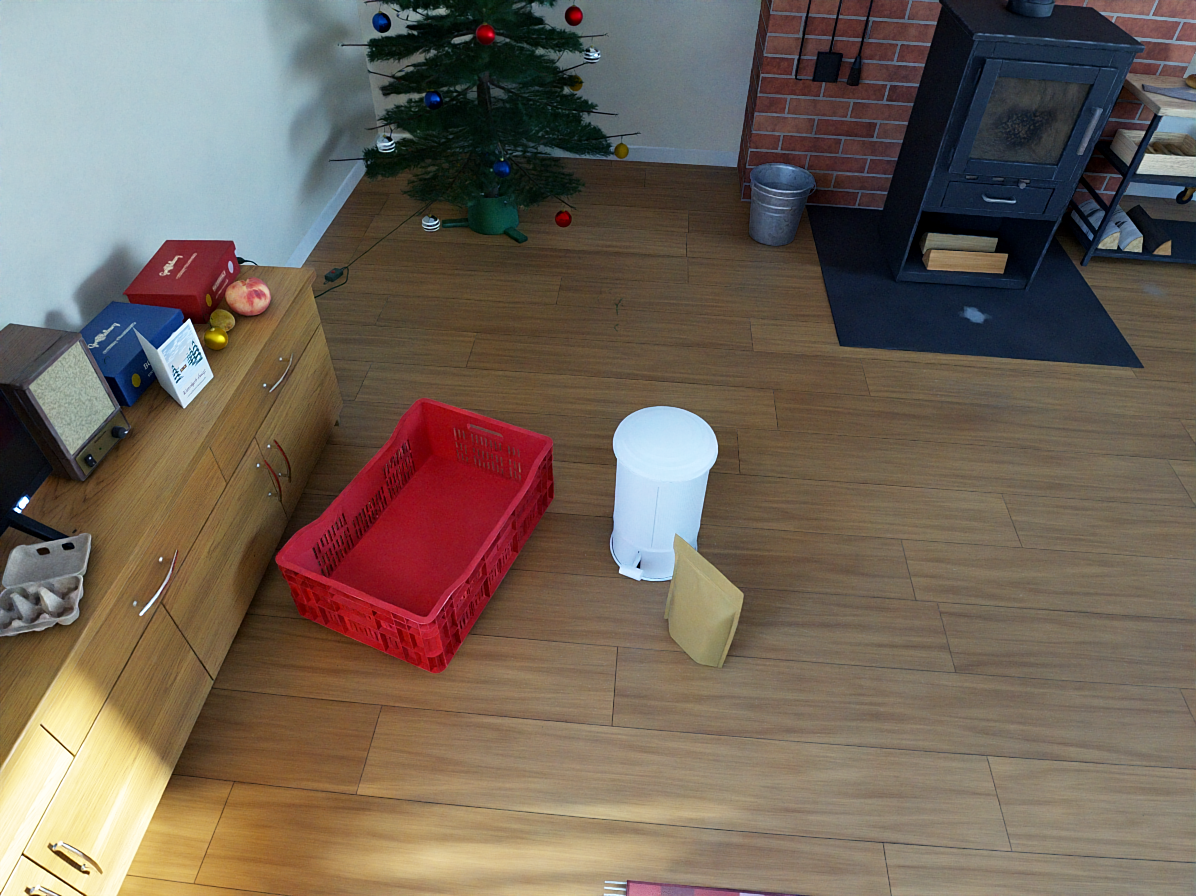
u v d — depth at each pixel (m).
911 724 1.641
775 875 1.422
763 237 3.056
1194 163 2.748
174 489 1.388
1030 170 2.513
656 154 3.573
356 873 1.409
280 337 1.796
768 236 3.042
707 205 3.302
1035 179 2.559
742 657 1.751
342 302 2.726
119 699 1.287
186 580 1.472
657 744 1.601
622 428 1.722
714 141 3.514
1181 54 2.770
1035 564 1.956
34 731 1.073
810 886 1.409
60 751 1.149
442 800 1.509
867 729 1.632
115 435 1.436
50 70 1.597
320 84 2.940
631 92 3.392
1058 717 1.656
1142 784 1.550
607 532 2.005
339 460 2.169
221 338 1.654
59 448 1.328
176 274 1.744
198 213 2.201
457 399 2.366
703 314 2.717
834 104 3.020
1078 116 2.386
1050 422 2.349
